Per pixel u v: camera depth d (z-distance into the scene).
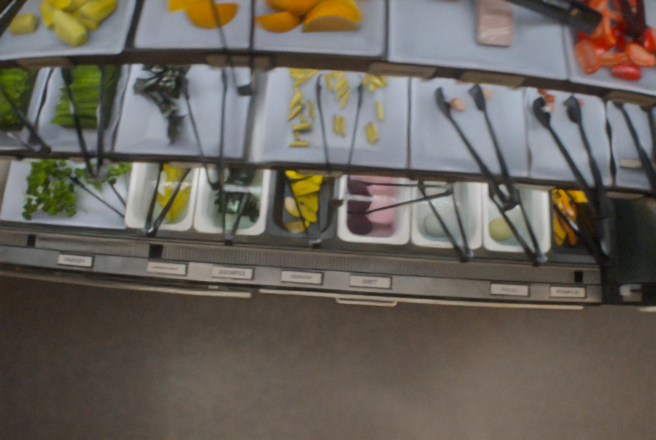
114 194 0.929
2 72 0.647
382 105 0.672
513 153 0.637
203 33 0.460
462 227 0.822
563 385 1.320
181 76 0.636
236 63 0.463
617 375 1.324
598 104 0.649
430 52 0.455
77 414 1.293
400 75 0.468
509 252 0.911
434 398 1.315
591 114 0.661
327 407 1.309
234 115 0.657
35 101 0.676
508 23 0.448
